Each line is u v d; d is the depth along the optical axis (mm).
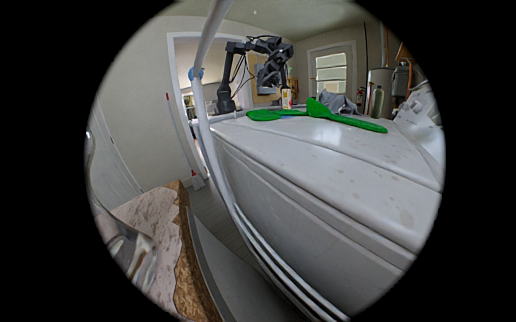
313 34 1244
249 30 1079
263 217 175
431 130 66
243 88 1567
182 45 1085
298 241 105
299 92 2209
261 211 169
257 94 1641
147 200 95
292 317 160
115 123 572
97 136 376
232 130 213
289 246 135
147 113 813
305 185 67
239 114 503
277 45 316
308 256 99
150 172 1018
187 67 1995
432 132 63
